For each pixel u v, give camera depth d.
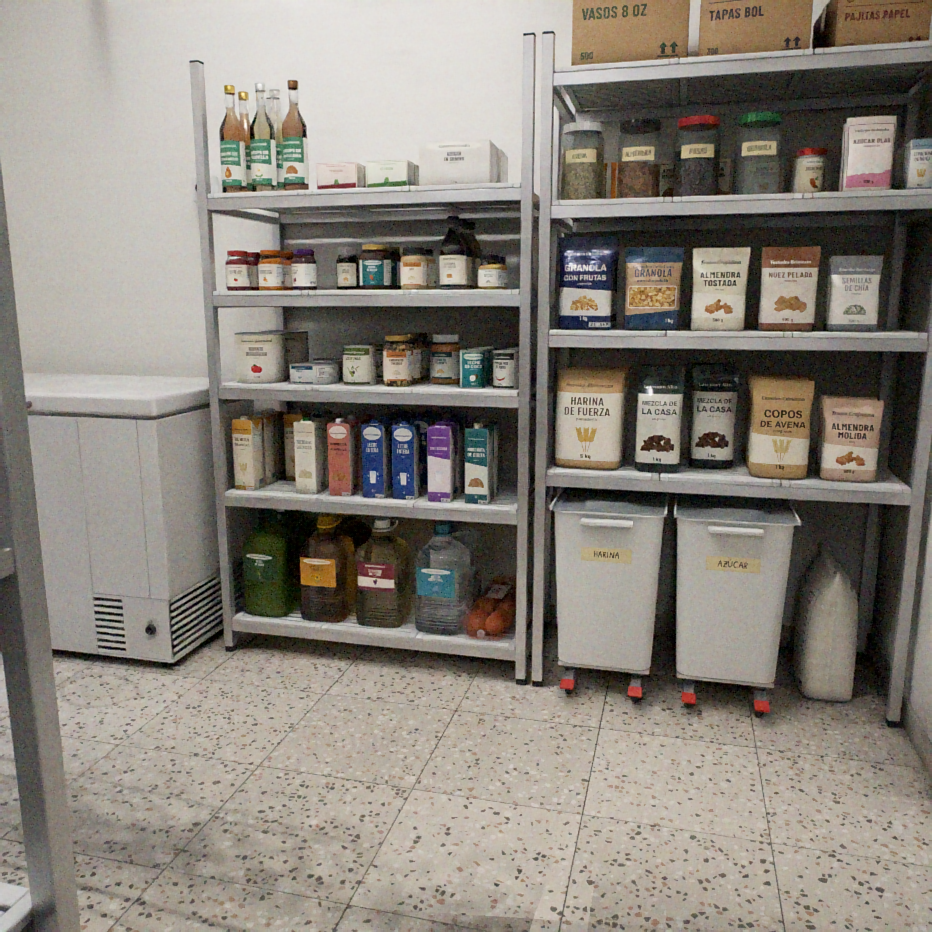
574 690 2.482
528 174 2.225
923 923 1.553
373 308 2.930
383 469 2.537
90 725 2.282
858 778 2.024
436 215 2.784
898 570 2.419
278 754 2.135
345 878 1.677
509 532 2.960
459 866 1.712
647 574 2.307
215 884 1.660
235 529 2.927
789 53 2.020
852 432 2.183
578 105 2.529
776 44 2.074
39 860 0.787
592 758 2.114
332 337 2.989
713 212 2.132
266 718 2.319
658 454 2.319
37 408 2.540
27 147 3.153
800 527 2.706
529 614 2.755
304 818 1.871
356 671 2.611
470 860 1.730
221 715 2.336
